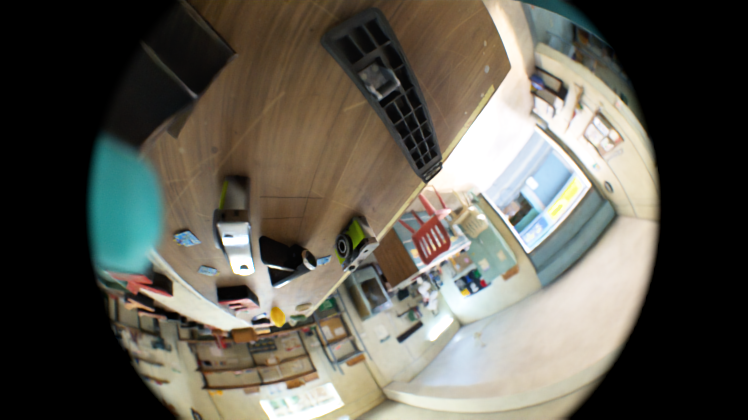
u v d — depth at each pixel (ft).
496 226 11.254
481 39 0.356
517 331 5.635
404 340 9.981
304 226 0.842
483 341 7.543
